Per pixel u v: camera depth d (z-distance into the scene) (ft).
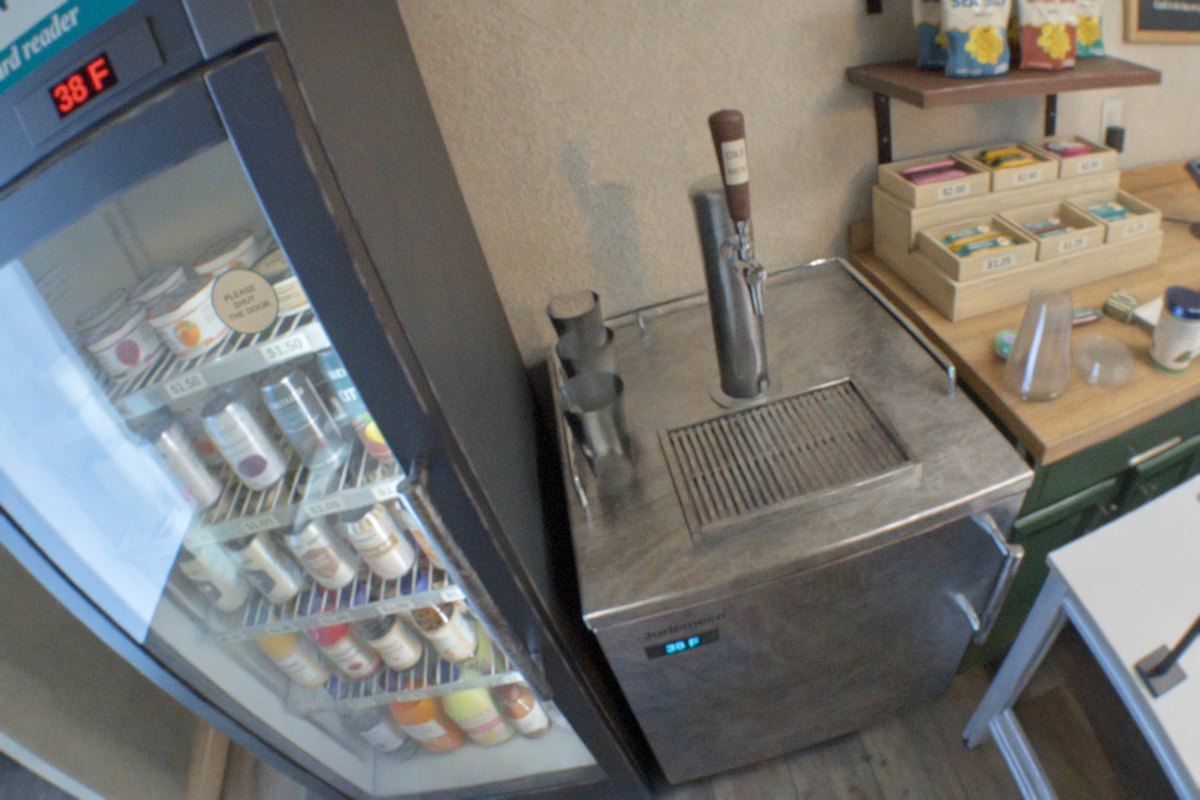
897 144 3.511
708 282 2.771
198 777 4.585
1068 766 3.403
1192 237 3.161
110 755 3.693
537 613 2.303
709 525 2.467
